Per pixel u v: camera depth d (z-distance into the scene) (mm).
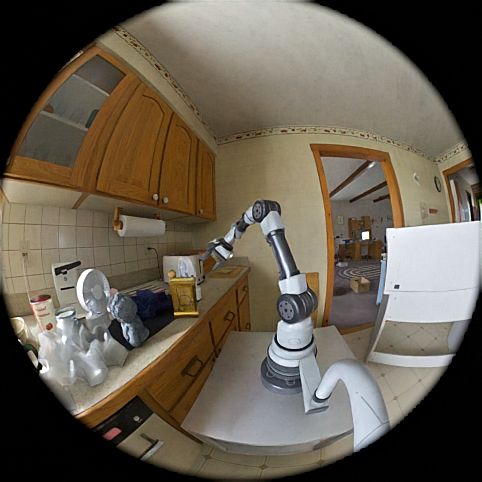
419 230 392
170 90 538
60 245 274
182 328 360
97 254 496
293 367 222
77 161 198
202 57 387
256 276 1318
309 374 175
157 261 970
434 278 250
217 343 567
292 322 255
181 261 608
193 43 242
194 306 437
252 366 344
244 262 1325
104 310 269
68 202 270
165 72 416
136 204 543
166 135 651
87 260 429
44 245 180
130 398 81
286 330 260
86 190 270
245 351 429
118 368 131
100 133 260
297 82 619
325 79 500
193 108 857
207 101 862
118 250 642
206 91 741
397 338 550
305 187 1201
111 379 92
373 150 942
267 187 1293
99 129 238
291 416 124
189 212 916
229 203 1387
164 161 654
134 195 483
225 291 706
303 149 1193
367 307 1387
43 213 170
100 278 291
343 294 2063
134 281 719
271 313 1276
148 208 647
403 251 505
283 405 167
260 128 1302
